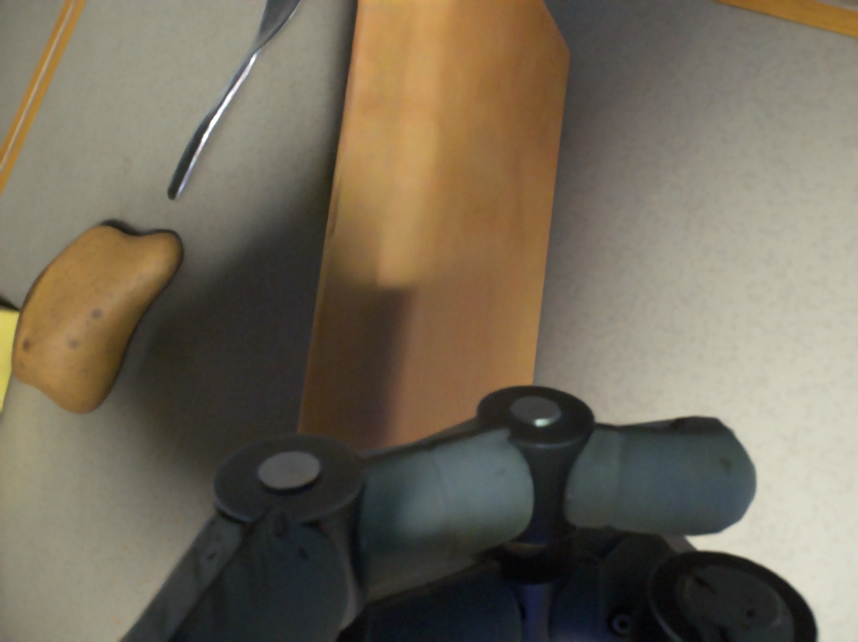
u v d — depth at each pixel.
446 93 0.171
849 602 0.197
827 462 0.204
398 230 0.164
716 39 0.235
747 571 0.079
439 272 0.175
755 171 0.224
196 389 0.326
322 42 0.318
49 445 0.370
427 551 0.068
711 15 0.237
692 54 0.239
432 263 0.171
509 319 0.220
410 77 0.167
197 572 0.056
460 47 0.176
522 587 0.080
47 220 0.398
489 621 0.079
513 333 0.224
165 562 0.320
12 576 0.371
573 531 0.079
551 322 0.250
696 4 0.240
